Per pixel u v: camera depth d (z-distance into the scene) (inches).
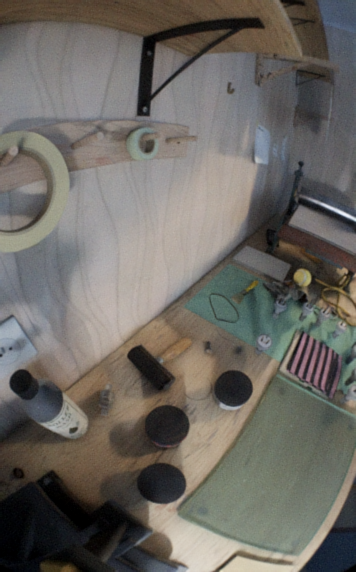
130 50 6.03
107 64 5.91
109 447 10.92
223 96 13.74
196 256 23.34
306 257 34.38
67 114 6.37
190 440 11.94
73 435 9.95
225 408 13.74
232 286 26.02
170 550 4.62
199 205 19.10
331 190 41.54
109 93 7.17
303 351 17.90
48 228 6.36
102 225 11.34
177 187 15.27
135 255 14.93
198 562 3.58
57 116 6.07
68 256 10.30
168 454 11.01
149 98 8.43
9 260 7.45
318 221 24.98
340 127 30.95
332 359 16.94
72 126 6.42
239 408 14.00
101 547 2.14
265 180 33.84
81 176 8.77
